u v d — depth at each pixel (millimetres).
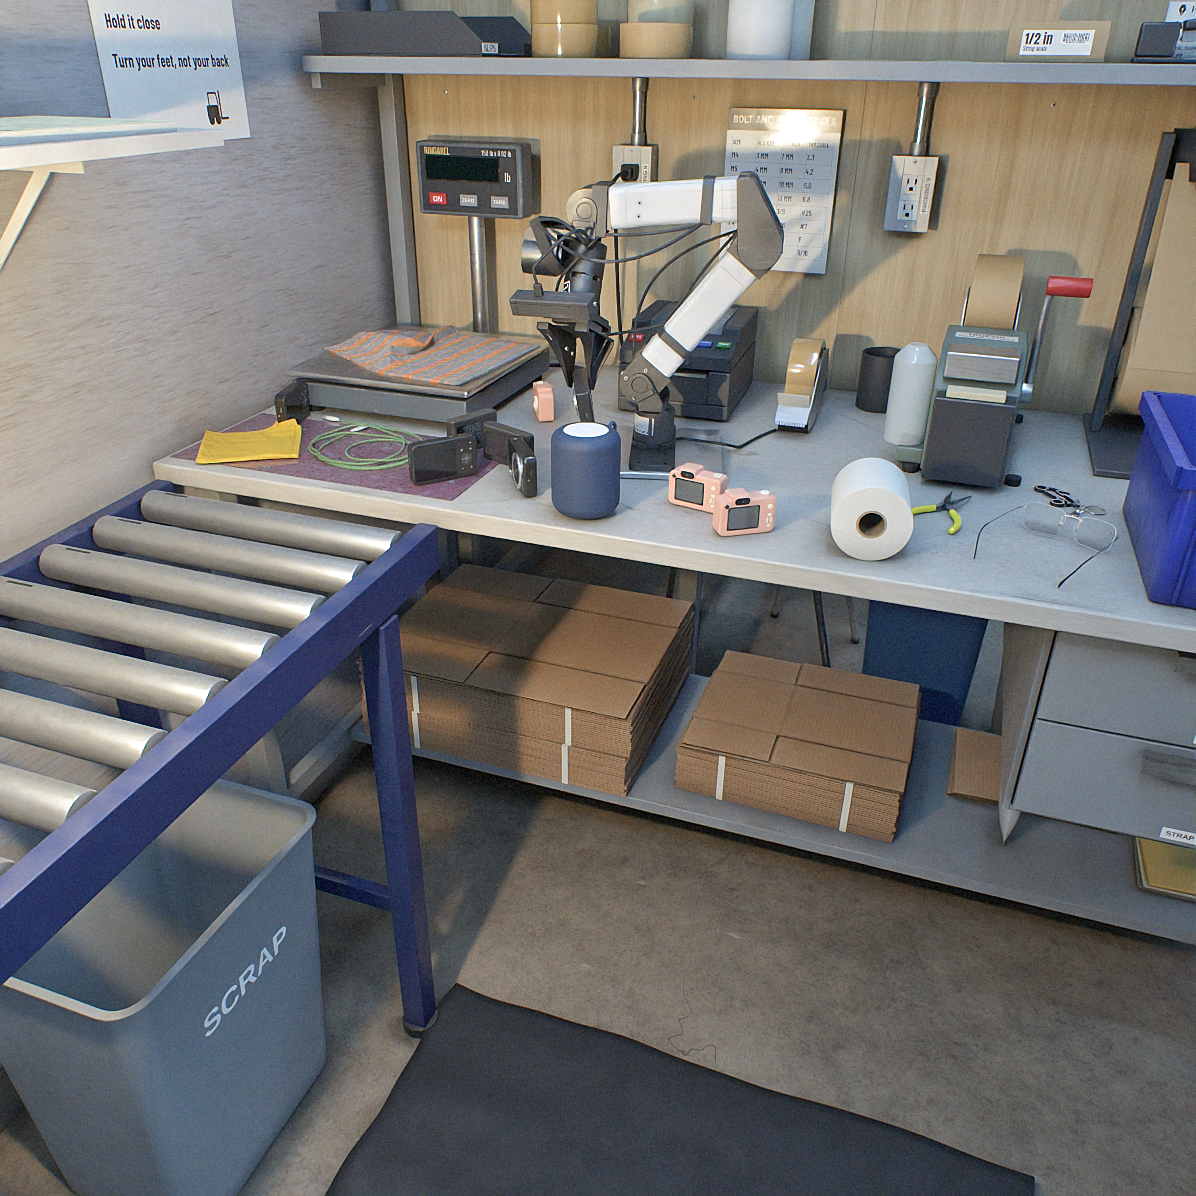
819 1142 1507
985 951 1850
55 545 1346
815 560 1281
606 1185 1452
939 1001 1751
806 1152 1494
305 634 1164
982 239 1750
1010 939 1876
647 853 2071
